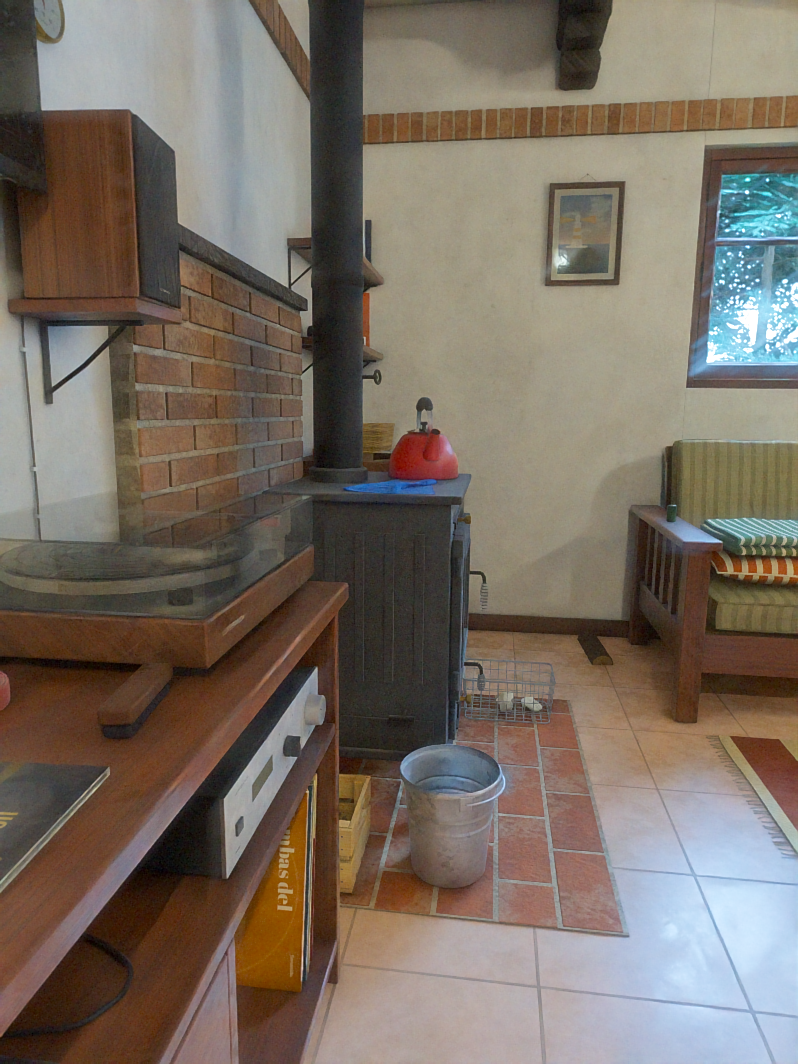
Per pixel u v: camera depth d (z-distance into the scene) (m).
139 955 0.653
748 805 1.799
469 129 2.864
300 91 2.429
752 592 2.260
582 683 2.596
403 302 3.028
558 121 2.813
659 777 1.933
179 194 1.548
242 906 0.726
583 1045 1.112
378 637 1.638
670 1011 1.177
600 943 1.326
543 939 1.335
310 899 1.135
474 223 2.936
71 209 0.981
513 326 2.983
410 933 1.346
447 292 2.997
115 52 1.277
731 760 2.032
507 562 3.154
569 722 2.255
